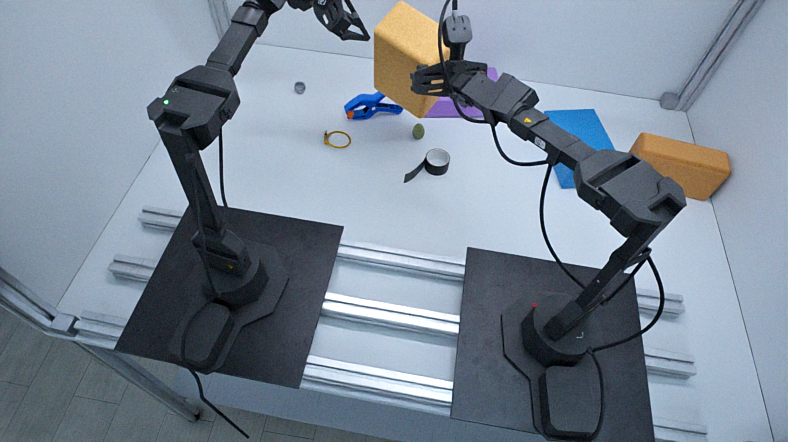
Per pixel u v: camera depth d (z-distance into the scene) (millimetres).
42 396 1736
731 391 935
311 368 898
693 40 1274
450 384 889
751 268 1030
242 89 1413
